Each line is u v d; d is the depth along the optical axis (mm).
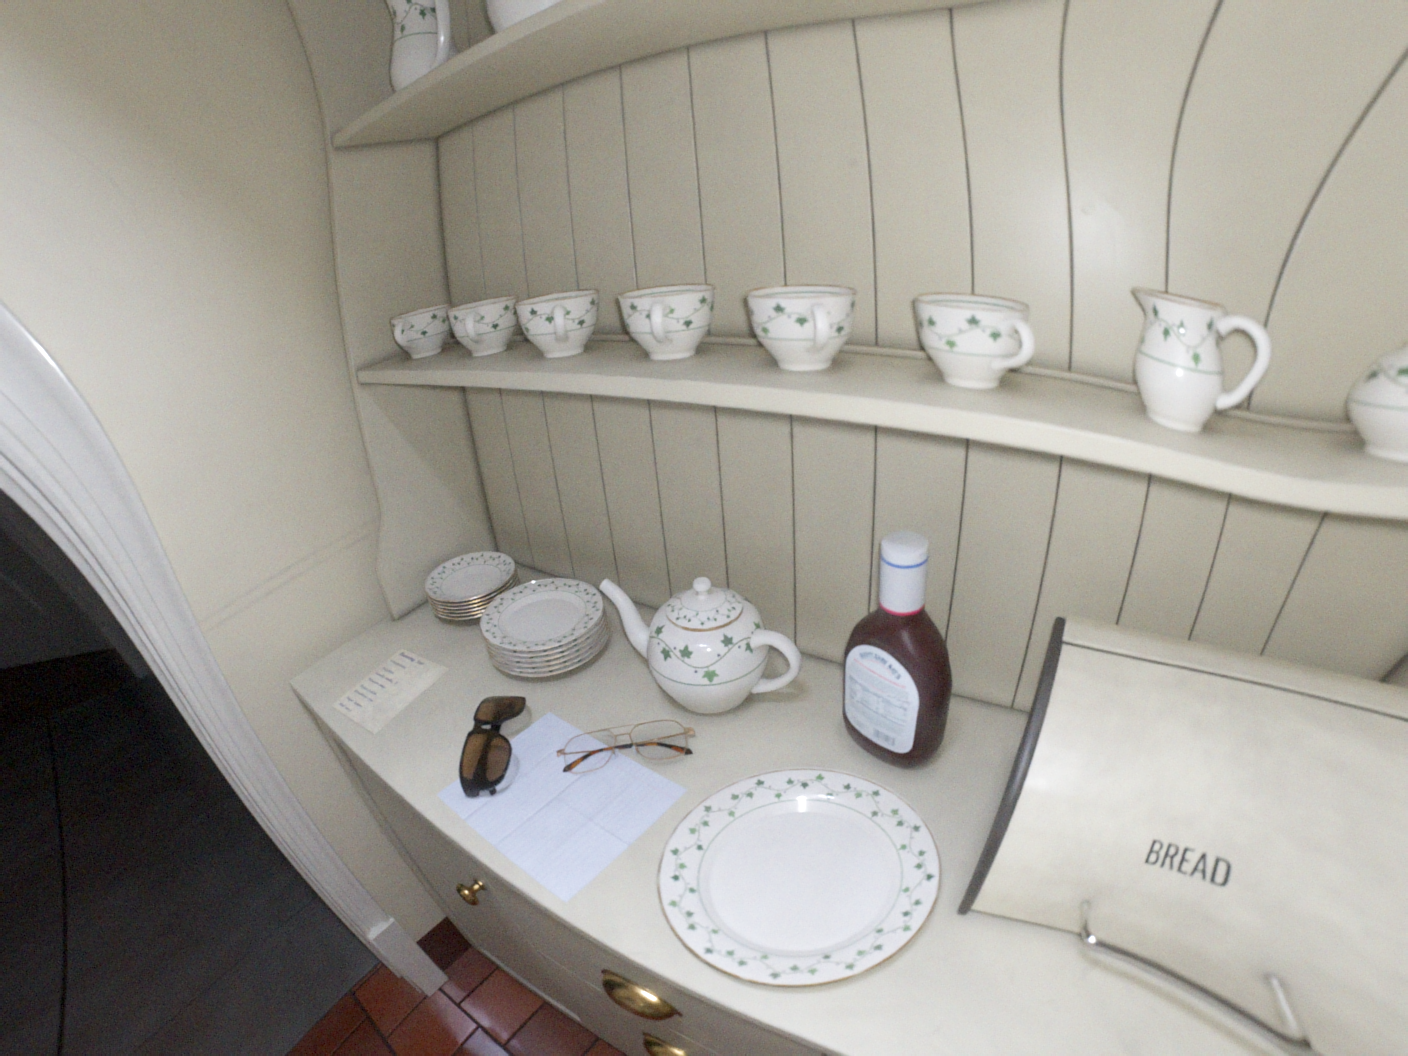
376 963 1084
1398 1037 281
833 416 428
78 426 489
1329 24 295
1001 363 396
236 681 695
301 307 705
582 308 595
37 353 461
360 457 855
